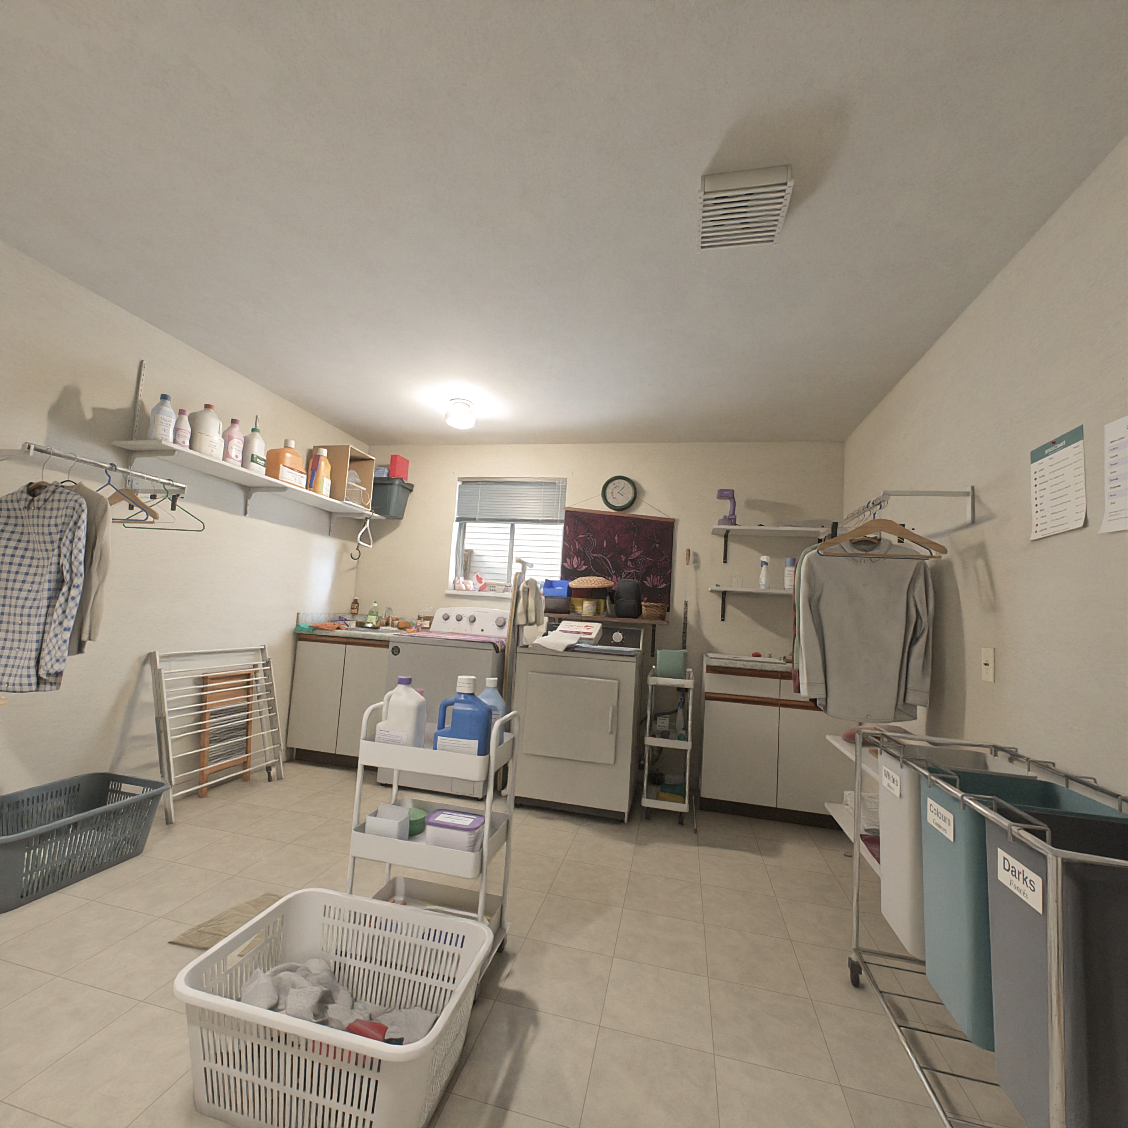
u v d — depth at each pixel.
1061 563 1.447
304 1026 1.048
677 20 1.108
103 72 1.303
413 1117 1.053
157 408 2.373
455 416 3.188
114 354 2.392
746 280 1.933
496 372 2.825
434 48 1.196
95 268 2.122
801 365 2.535
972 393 1.944
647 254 1.829
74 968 1.531
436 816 1.630
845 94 1.239
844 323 2.164
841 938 1.928
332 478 3.554
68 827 1.905
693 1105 1.226
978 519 1.866
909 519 2.439
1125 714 1.219
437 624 3.766
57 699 2.232
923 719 2.212
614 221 1.686
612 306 2.151
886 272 1.842
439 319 2.335
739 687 3.084
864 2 1.055
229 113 1.393
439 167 1.521
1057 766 1.427
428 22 1.143
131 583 2.511
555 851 2.477
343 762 3.519
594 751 2.835
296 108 1.366
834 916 2.073
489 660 3.101
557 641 2.945
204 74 1.291
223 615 3.024
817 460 3.535
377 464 4.294
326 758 3.550
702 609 3.608
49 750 2.212
